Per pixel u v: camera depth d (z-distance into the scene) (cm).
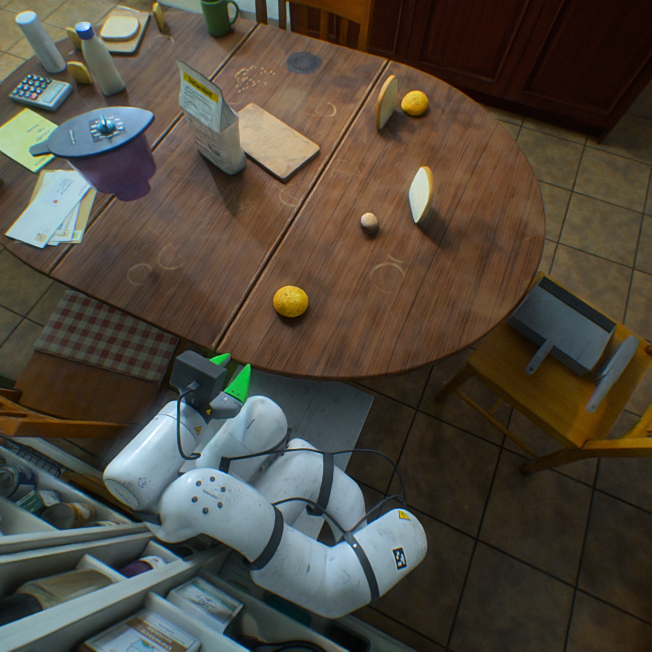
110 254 96.3
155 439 53.9
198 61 124.3
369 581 54.7
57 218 99.9
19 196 103.6
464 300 90.6
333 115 114.4
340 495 70.8
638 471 146.2
